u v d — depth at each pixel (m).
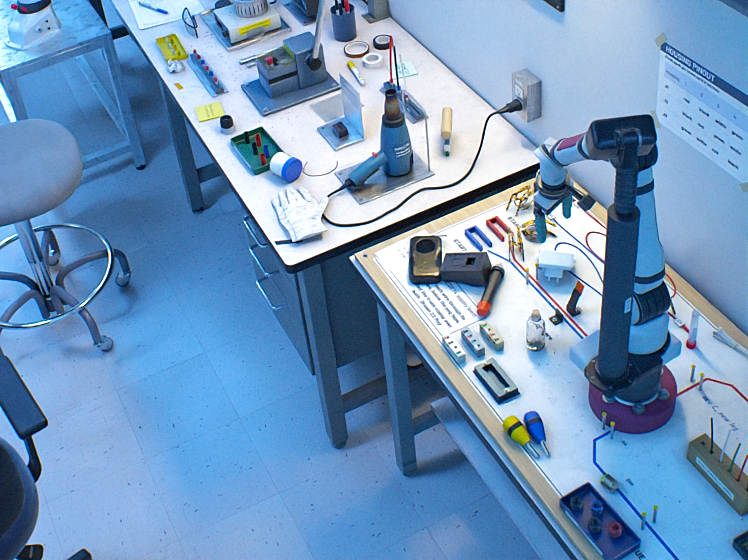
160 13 3.549
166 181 4.119
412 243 2.441
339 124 2.893
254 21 3.334
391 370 2.643
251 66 3.218
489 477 2.646
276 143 2.856
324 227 2.556
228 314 3.502
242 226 3.861
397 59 3.184
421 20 3.196
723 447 1.840
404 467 2.882
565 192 2.078
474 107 2.947
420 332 2.251
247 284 3.611
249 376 3.274
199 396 3.225
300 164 2.745
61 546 2.825
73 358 3.396
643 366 1.877
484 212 2.547
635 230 1.650
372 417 3.104
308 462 2.992
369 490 2.898
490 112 2.921
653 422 1.969
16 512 2.137
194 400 3.214
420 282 2.365
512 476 1.966
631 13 2.197
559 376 2.118
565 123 2.608
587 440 1.986
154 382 3.286
